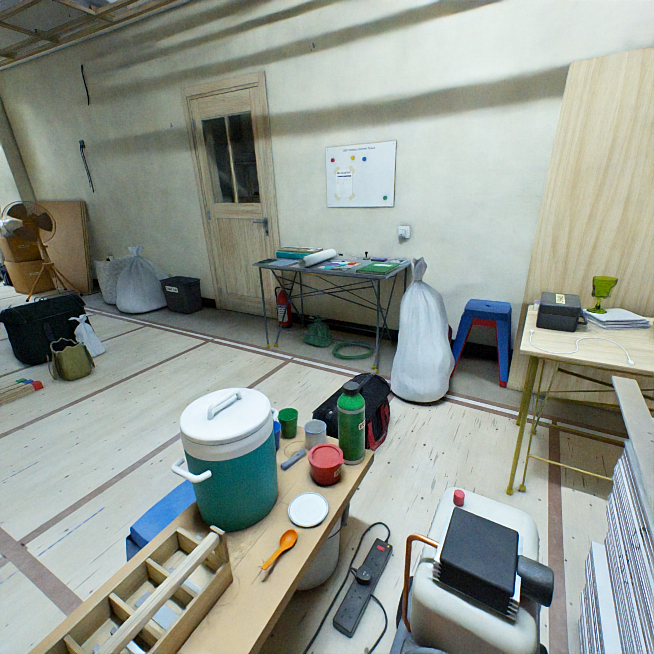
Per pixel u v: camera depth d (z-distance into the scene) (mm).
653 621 594
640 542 691
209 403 988
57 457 1894
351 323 3322
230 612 798
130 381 2625
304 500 1062
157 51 3390
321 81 2723
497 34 2133
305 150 2975
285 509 1041
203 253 4012
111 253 4919
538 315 1501
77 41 3825
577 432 1753
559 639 1089
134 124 3863
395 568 1287
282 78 2869
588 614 978
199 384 2549
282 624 1138
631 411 848
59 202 5029
